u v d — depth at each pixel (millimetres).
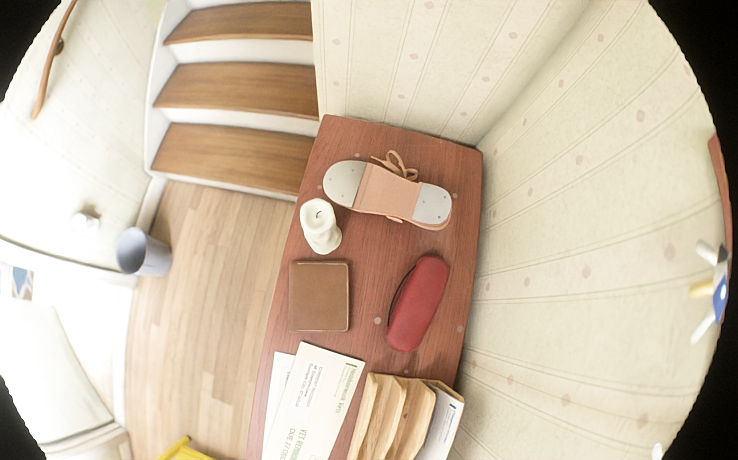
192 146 1136
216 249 1233
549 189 303
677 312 87
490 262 440
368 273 449
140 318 1128
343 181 439
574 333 210
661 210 120
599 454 106
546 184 311
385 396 399
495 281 408
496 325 371
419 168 494
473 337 432
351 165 437
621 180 174
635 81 130
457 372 449
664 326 98
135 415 996
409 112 542
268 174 1123
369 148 497
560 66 266
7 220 300
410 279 421
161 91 990
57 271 600
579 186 242
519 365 286
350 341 425
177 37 847
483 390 346
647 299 126
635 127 147
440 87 448
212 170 1115
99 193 814
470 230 475
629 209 163
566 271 247
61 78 392
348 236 460
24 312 681
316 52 421
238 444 1032
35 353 619
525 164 371
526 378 263
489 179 500
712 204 50
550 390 215
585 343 190
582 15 182
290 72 1026
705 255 52
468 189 492
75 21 282
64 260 648
